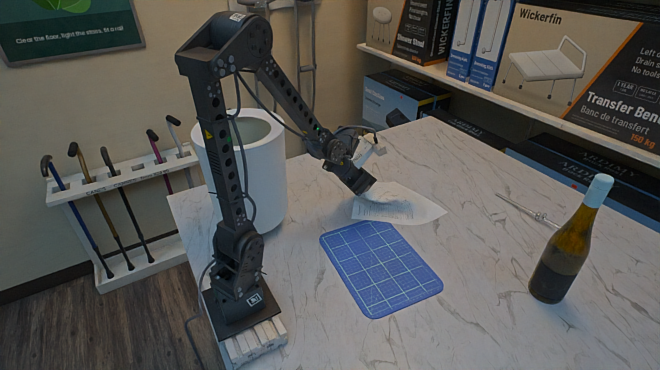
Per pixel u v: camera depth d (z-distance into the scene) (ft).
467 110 6.594
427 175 4.119
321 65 7.159
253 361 2.404
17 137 5.214
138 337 5.763
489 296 2.774
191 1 5.471
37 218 5.899
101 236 6.611
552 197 3.739
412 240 3.283
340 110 7.965
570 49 3.736
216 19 1.789
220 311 2.548
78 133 5.586
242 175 2.826
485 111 6.266
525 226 3.396
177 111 6.183
